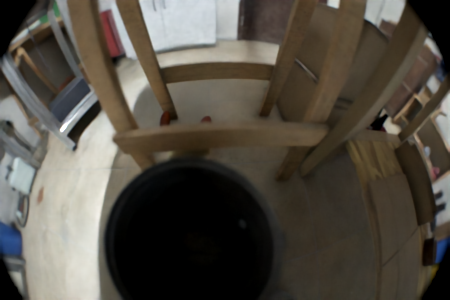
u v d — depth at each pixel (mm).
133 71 878
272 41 1209
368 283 205
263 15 944
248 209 232
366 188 189
